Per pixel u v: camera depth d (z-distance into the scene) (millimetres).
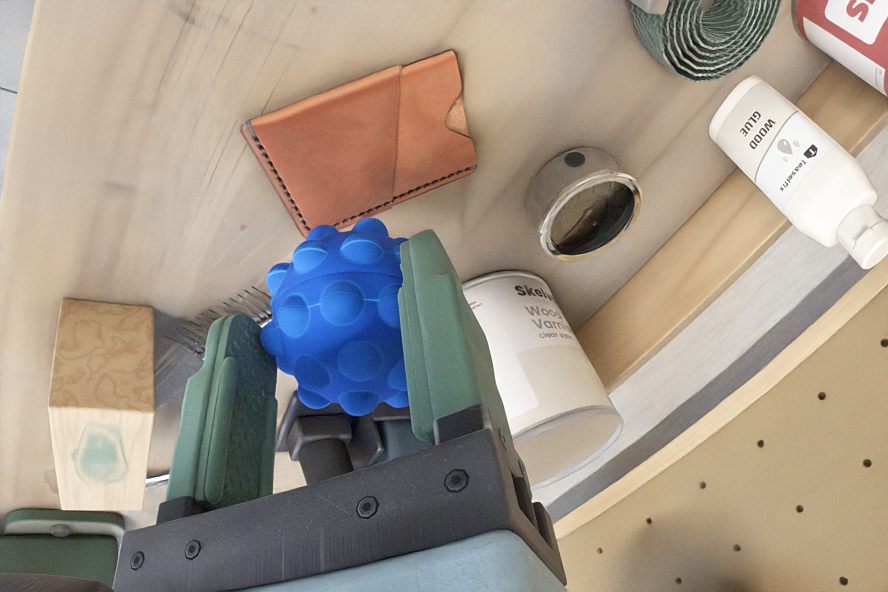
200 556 103
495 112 284
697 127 341
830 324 307
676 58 277
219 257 292
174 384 356
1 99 876
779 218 354
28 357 291
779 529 304
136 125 220
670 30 248
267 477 155
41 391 315
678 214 405
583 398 321
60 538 431
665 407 417
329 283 173
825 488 288
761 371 339
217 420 145
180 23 196
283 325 171
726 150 331
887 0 227
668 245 424
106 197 239
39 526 416
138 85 208
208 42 207
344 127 248
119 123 216
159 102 217
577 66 278
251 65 222
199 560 102
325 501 102
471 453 99
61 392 234
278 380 391
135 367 267
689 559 347
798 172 282
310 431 412
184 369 349
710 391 390
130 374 263
